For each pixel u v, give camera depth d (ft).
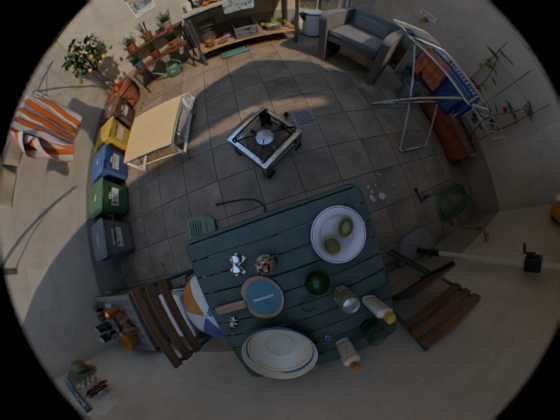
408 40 2.845
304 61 4.711
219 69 4.711
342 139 4.365
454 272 2.270
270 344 1.637
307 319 1.694
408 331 1.578
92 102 2.475
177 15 2.198
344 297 1.397
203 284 1.731
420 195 4.106
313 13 3.544
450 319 1.256
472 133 2.993
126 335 1.859
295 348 1.610
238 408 1.042
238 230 1.791
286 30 4.145
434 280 1.675
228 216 4.172
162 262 4.046
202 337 3.178
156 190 4.251
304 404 1.065
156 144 3.262
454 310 1.429
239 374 1.801
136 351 2.074
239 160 4.310
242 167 4.290
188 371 1.782
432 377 0.699
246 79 4.614
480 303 1.105
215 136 4.390
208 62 4.792
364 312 1.694
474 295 1.263
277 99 4.503
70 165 2.033
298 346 1.601
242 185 4.245
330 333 1.671
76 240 2.194
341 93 4.539
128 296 2.246
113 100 3.368
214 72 4.698
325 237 1.759
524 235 1.038
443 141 4.215
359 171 4.277
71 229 2.046
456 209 4.128
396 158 4.323
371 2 2.857
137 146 3.276
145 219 4.167
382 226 4.139
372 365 1.395
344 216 1.768
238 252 1.768
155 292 1.730
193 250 1.768
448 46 1.878
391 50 2.896
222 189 4.238
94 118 2.887
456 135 3.468
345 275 1.742
